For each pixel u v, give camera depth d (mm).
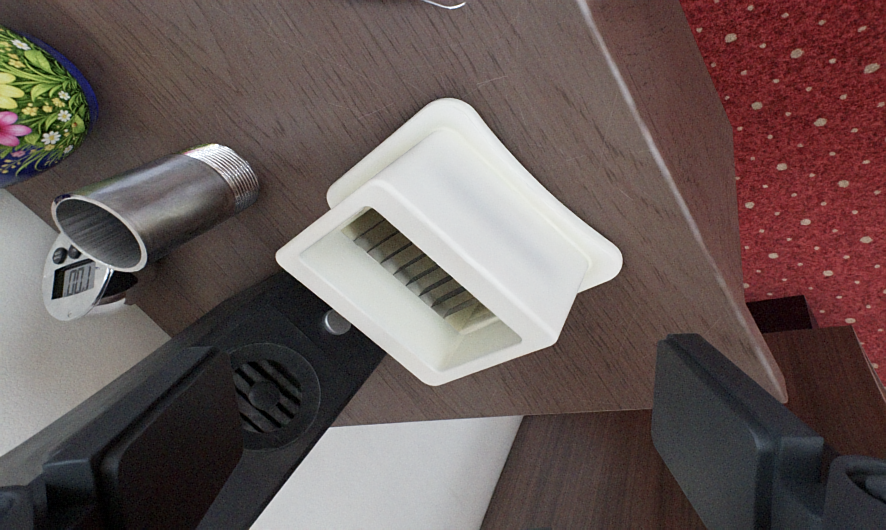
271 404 272
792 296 830
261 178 308
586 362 308
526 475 733
